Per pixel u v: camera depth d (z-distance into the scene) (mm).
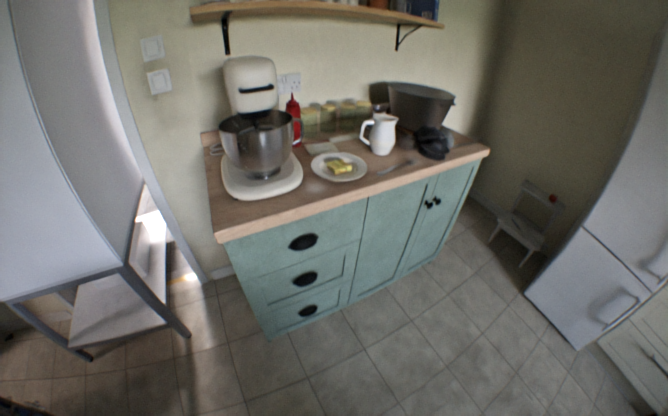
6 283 398
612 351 525
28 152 335
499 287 1274
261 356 1044
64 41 395
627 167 482
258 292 766
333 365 1010
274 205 606
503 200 1765
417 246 1147
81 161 521
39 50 285
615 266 569
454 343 1036
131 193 897
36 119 317
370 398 866
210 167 775
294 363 1020
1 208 326
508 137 1573
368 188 674
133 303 992
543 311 1011
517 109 1420
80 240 531
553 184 1287
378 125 768
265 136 520
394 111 1009
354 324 1187
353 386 920
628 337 449
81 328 808
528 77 1236
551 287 961
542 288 1023
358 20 898
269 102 509
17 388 473
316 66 959
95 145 626
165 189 966
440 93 1035
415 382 903
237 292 1349
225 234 541
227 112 913
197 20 627
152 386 836
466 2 1022
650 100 299
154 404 763
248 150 531
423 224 1031
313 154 820
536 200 1455
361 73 1068
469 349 992
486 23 1175
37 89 304
